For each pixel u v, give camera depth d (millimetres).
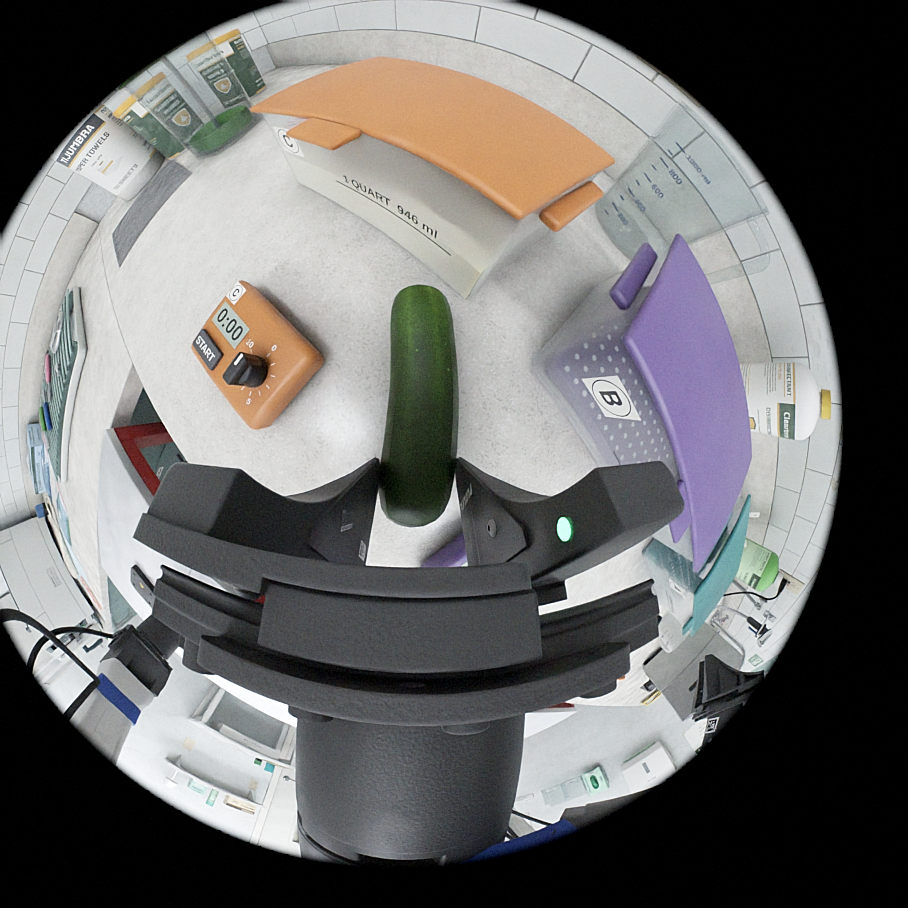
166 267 167
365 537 111
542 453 178
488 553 77
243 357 123
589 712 600
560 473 180
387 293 169
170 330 175
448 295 168
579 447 177
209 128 110
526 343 170
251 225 163
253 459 185
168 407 184
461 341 172
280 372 148
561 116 95
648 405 163
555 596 54
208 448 186
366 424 180
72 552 254
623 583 192
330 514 68
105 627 317
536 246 160
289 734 936
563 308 165
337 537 73
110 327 176
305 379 162
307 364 149
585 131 95
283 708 219
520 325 169
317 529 59
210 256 166
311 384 178
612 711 471
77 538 236
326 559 64
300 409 180
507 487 82
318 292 170
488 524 75
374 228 163
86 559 243
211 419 183
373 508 128
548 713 214
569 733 534
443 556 170
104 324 175
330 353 175
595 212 149
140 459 206
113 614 399
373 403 178
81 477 207
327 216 162
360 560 101
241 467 187
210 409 182
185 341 176
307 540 54
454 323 170
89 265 161
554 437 177
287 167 153
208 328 145
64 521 237
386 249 165
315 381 177
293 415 181
